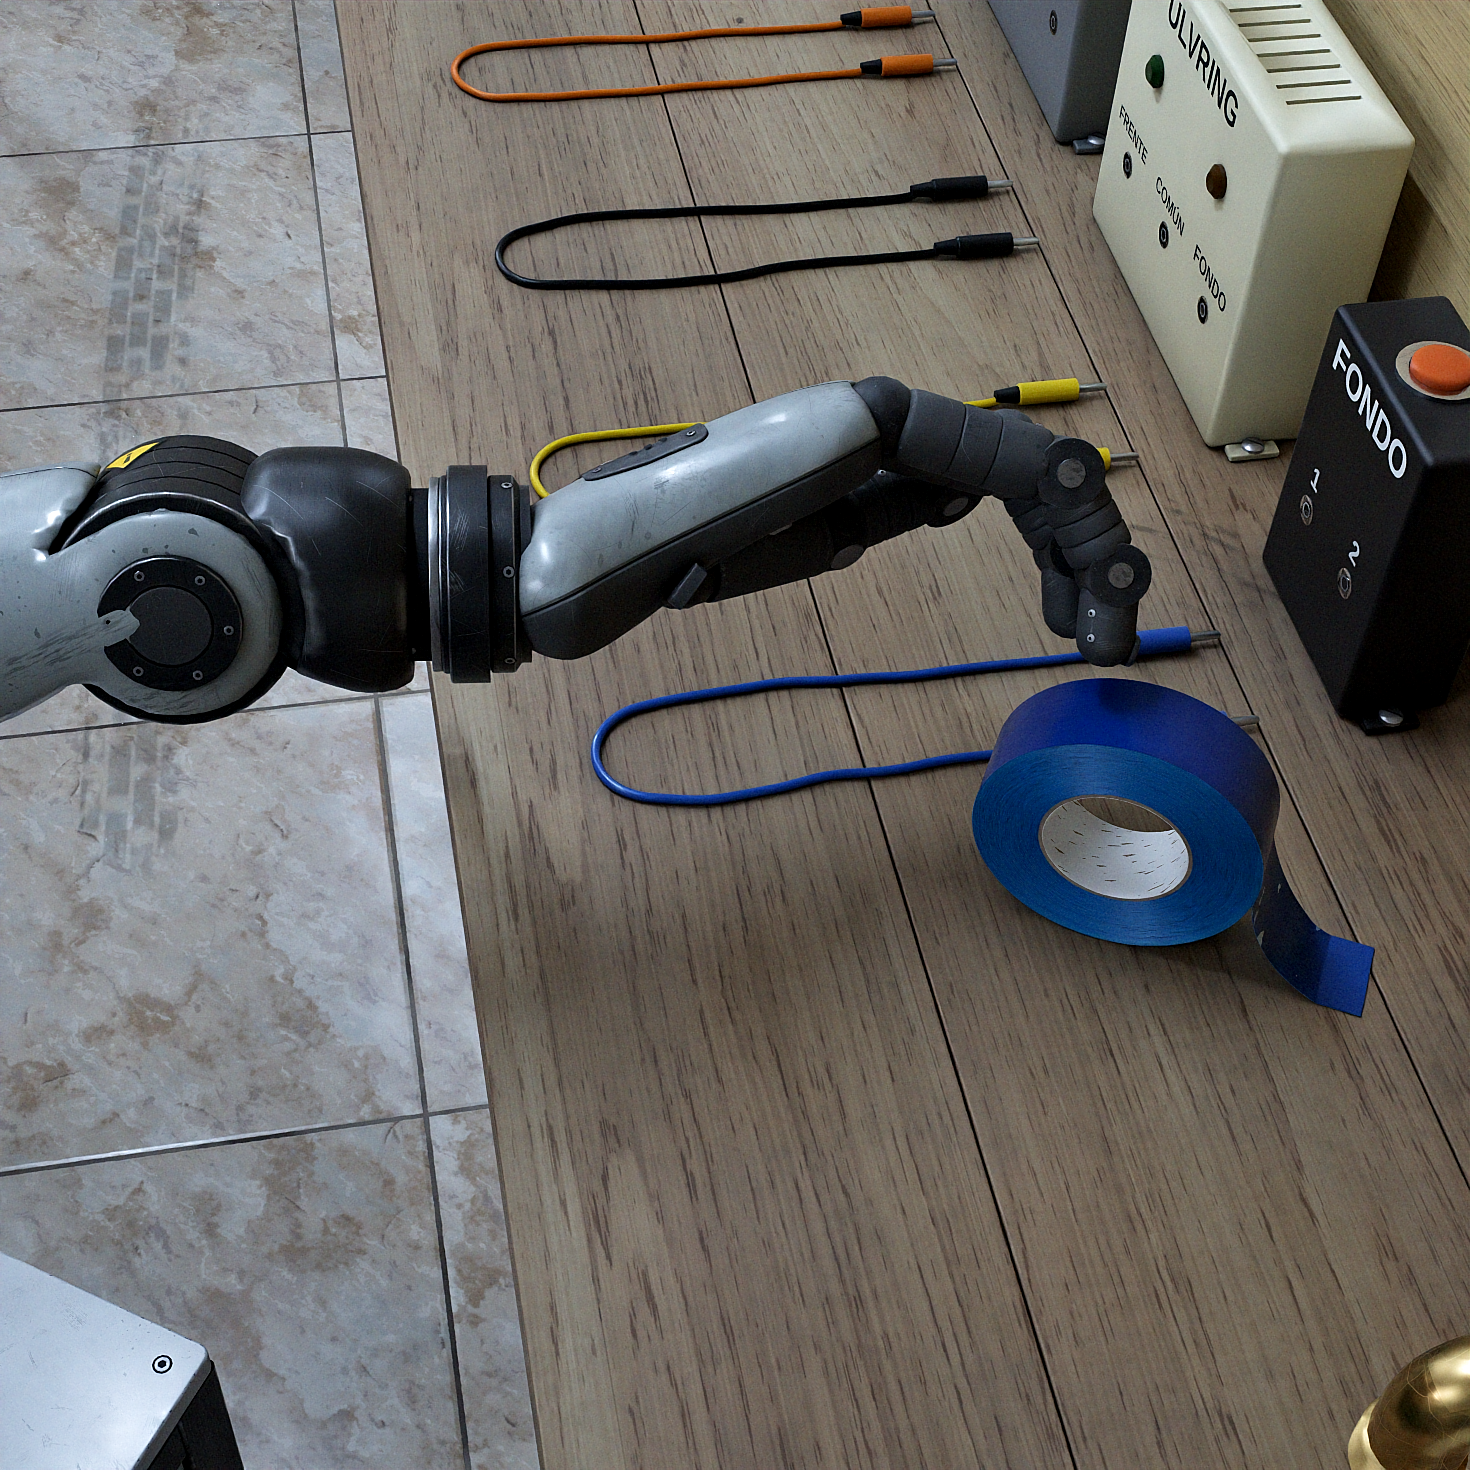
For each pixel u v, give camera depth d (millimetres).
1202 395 957
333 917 1832
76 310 2327
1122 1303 697
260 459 671
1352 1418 676
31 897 1833
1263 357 927
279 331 2319
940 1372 680
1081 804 830
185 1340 1262
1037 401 973
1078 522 705
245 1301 1607
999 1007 769
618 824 814
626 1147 726
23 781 1912
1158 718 727
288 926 1824
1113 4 1053
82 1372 1247
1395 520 794
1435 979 784
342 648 656
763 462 677
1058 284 1035
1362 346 808
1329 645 861
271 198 2468
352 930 1824
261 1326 1594
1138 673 875
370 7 1165
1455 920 801
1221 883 748
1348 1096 751
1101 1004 771
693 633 879
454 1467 1533
